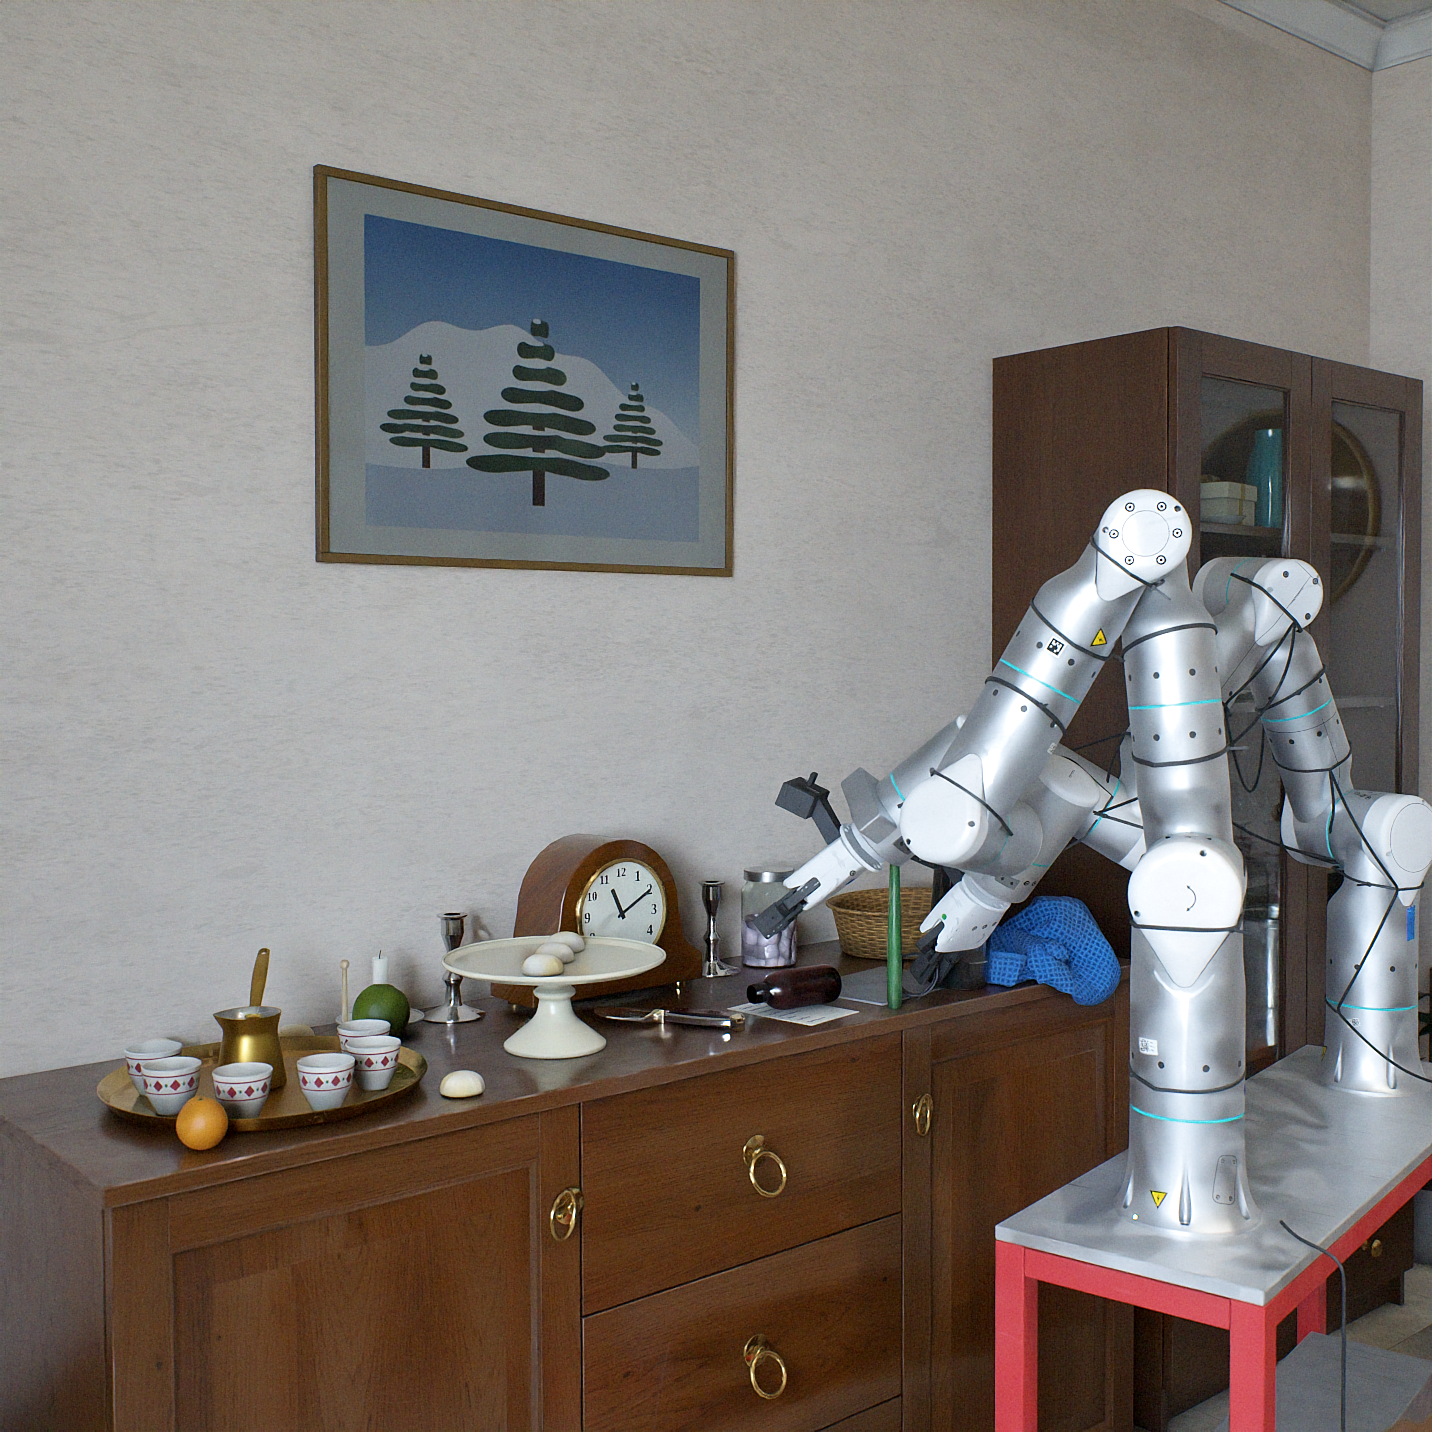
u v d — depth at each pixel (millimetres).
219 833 2058
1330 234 3789
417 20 2214
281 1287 1621
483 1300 1777
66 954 1938
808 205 2699
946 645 2949
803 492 2707
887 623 2846
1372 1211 1862
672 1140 1945
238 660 2069
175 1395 1555
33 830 1909
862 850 2017
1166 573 1746
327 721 2152
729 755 2614
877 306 2811
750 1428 2039
